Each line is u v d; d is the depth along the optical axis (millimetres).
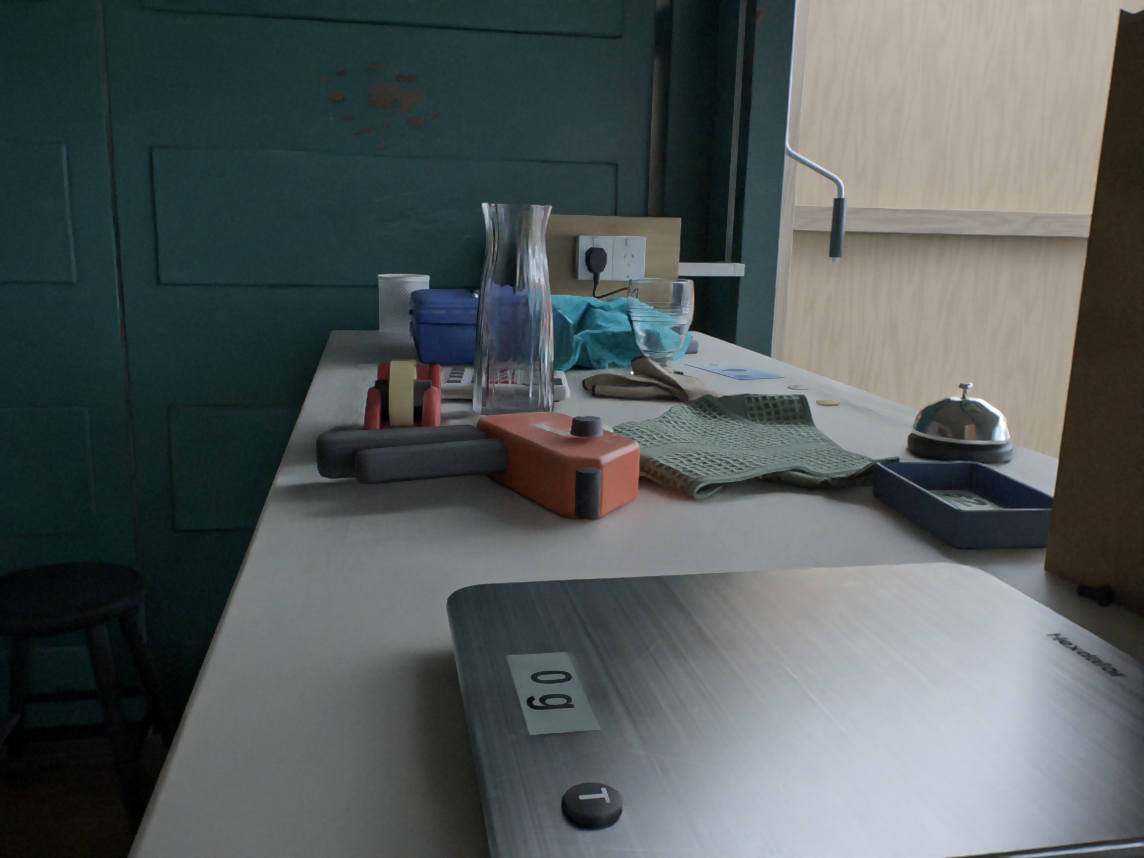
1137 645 453
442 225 1942
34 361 1866
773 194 1749
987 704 347
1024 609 435
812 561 556
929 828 274
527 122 1945
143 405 1921
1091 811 284
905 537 604
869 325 2826
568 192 1975
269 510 627
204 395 1938
